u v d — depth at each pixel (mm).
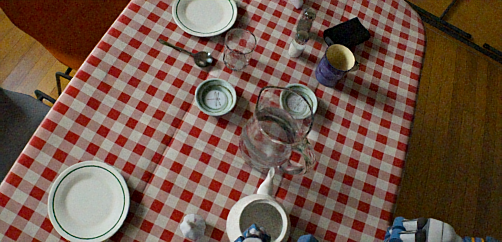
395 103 850
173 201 680
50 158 660
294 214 709
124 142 710
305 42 793
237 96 794
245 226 678
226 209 691
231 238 627
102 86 741
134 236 641
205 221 675
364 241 698
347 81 861
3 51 1499
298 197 725
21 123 963
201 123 754
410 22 981
